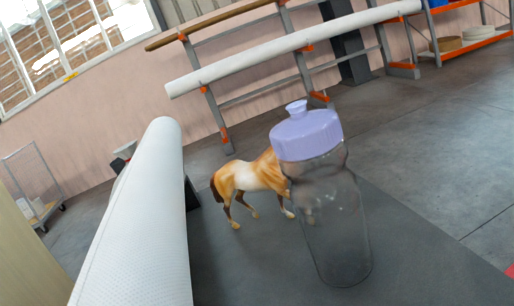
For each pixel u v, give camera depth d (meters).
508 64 2.276
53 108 3.330
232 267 0.456
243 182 0.474
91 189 3.694
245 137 3.129
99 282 0.238
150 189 0.449
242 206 0.619
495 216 0.976
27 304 0.519
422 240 0.354
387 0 3.488
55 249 2.322
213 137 3.614
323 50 3.623
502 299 0.231
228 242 0.521
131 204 0.392
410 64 2.829
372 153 1.841
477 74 2.345
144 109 3.547
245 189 0.481
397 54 3.772
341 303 0.323
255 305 0.369
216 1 3.394
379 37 3.141
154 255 0.298
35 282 0.573
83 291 0.231
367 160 1.789
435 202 1.216
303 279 0.381
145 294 0.237
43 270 0.617
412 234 0.371
